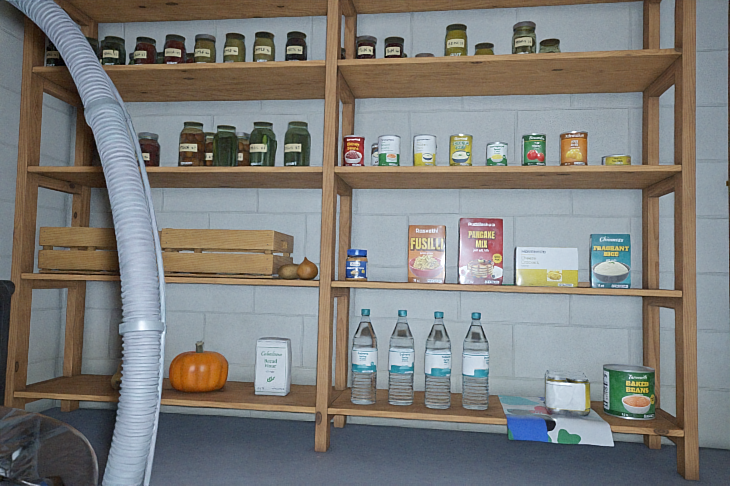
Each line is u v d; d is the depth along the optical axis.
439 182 2.121
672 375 2.128
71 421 2.232
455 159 1.931
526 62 1.917
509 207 2.245
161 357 0.531
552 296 2.203
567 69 1.973
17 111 2.223
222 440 2.016
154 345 0.507
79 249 2.422
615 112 2.210
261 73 2.083
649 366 2.076
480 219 1.904
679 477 1.767
